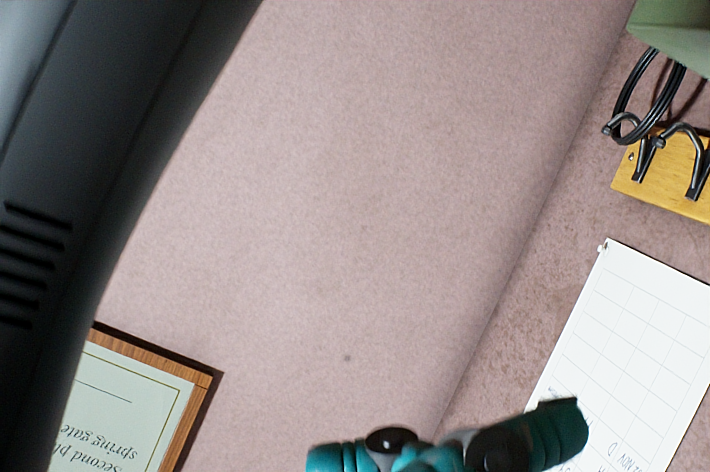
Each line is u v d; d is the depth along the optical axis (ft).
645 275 2.929
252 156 3.664
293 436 3.882
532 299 3.629
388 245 3.808
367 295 3.829
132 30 0.602
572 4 3.758
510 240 3.885
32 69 0.597
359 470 0.864
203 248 3.694
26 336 0.658
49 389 0.689
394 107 3.717
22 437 0.681
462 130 3.775
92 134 0.622
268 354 3.807
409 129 3.741
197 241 3.686
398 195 3.779
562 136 3.845
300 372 3.840
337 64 3.654
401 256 3.824
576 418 0.778
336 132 3.699
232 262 3.721
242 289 3.745
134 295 3.682
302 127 3.675
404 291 3.850
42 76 0.597
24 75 0.597
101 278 0.693
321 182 3.723
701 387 2.449
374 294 3.833
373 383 3.897
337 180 3.731
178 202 3.649
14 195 0.620
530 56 3.767
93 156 0.630
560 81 3.804
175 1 0.606
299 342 3.818
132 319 3.697
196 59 0.642
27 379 0.669
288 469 3.904
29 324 0.662
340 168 3.725
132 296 3.681
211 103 3.605
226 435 3.837
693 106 3.054
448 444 0.764
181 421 3.743
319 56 3.638
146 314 3.702
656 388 2.636
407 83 3.709
